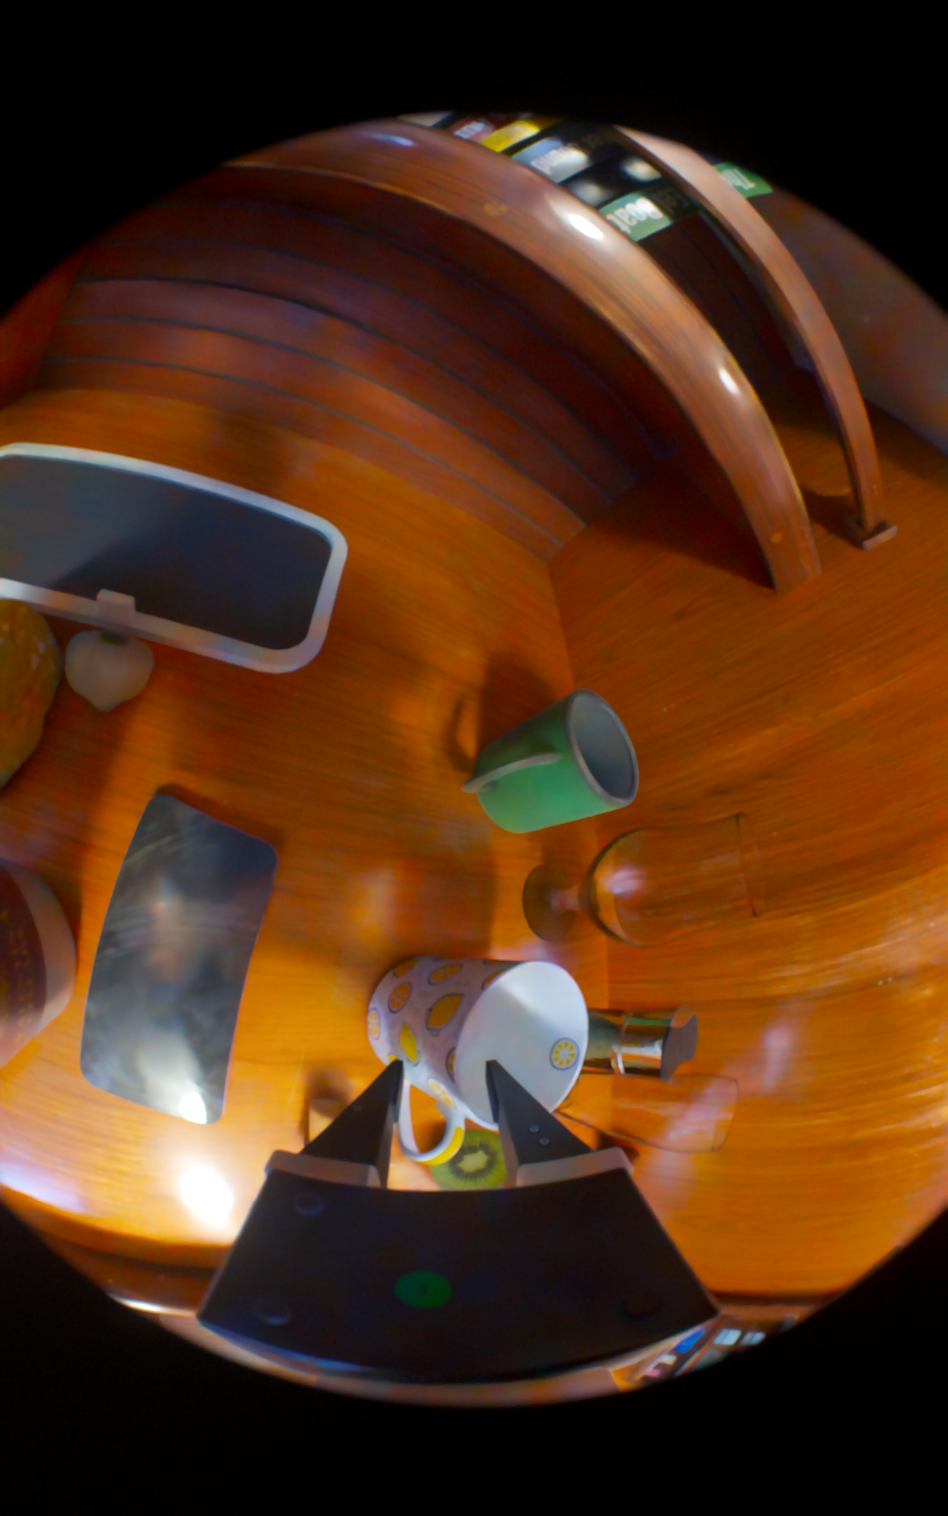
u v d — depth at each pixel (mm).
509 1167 72
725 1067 183
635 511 409
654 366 107
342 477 305
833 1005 141
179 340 121
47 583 103
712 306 145
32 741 88
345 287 141
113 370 102
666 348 95
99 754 122
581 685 424
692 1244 87
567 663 444
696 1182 137
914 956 103
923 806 128
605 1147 210
